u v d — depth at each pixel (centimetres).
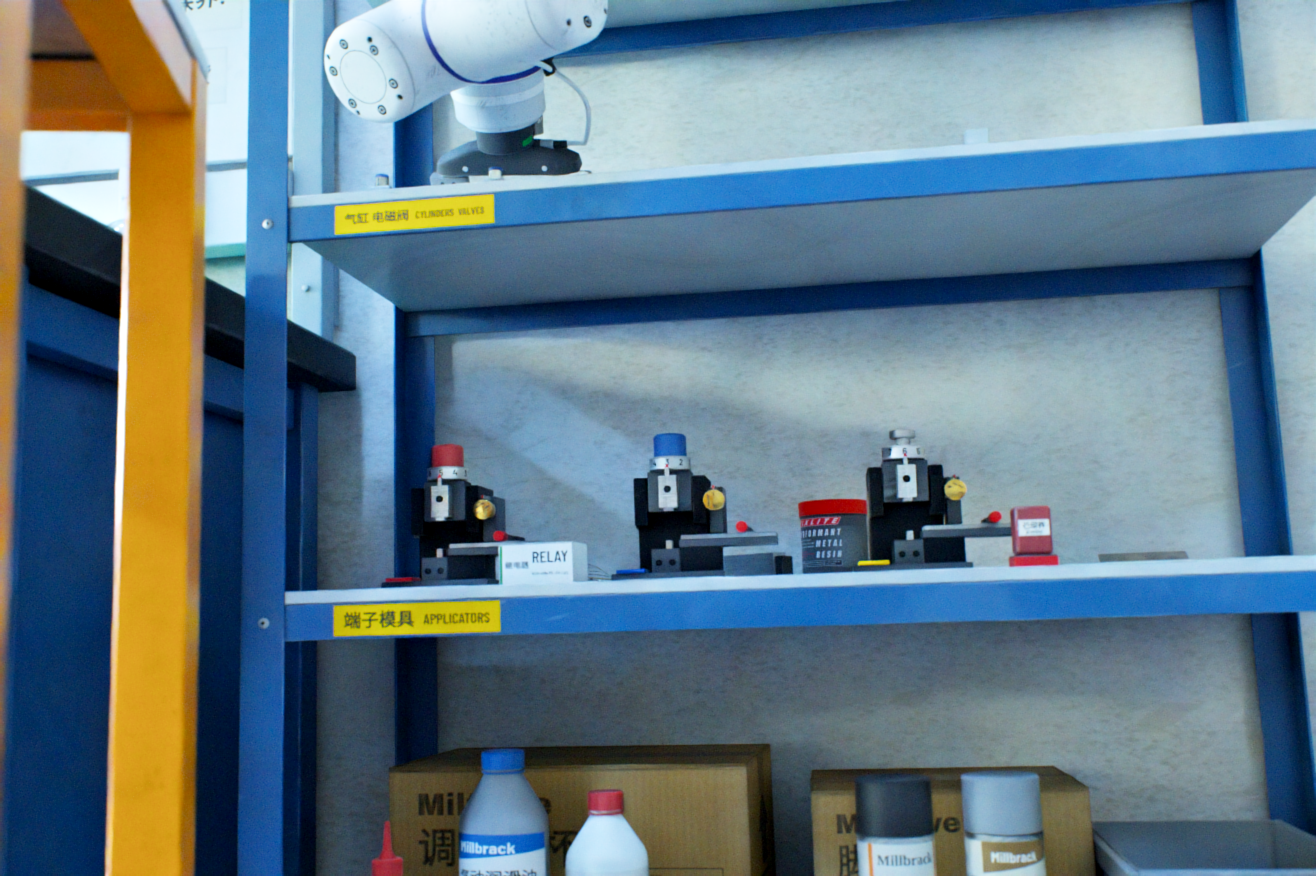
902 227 141.9
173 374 82.5
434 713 165.4
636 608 119.1
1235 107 161.6
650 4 168.0
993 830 115.6
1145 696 155.9
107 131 87.7
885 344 166.1
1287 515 150.7
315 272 172.1
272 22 132.3
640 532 141.1
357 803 167.6
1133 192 132.4
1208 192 133.1
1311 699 153.2
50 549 121.0
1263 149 116.9
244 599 124.2
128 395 82.0
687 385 169.0
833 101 171.5
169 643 80.1
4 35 50.3
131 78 79.5
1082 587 113.8
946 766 158.0
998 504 161.4
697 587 118.6
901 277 162.7
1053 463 161.1
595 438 169.8
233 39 181.5
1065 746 156.4
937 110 169.4
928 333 165.5
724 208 123.2
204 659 147.8
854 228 141.8
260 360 127.3
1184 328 161.1
